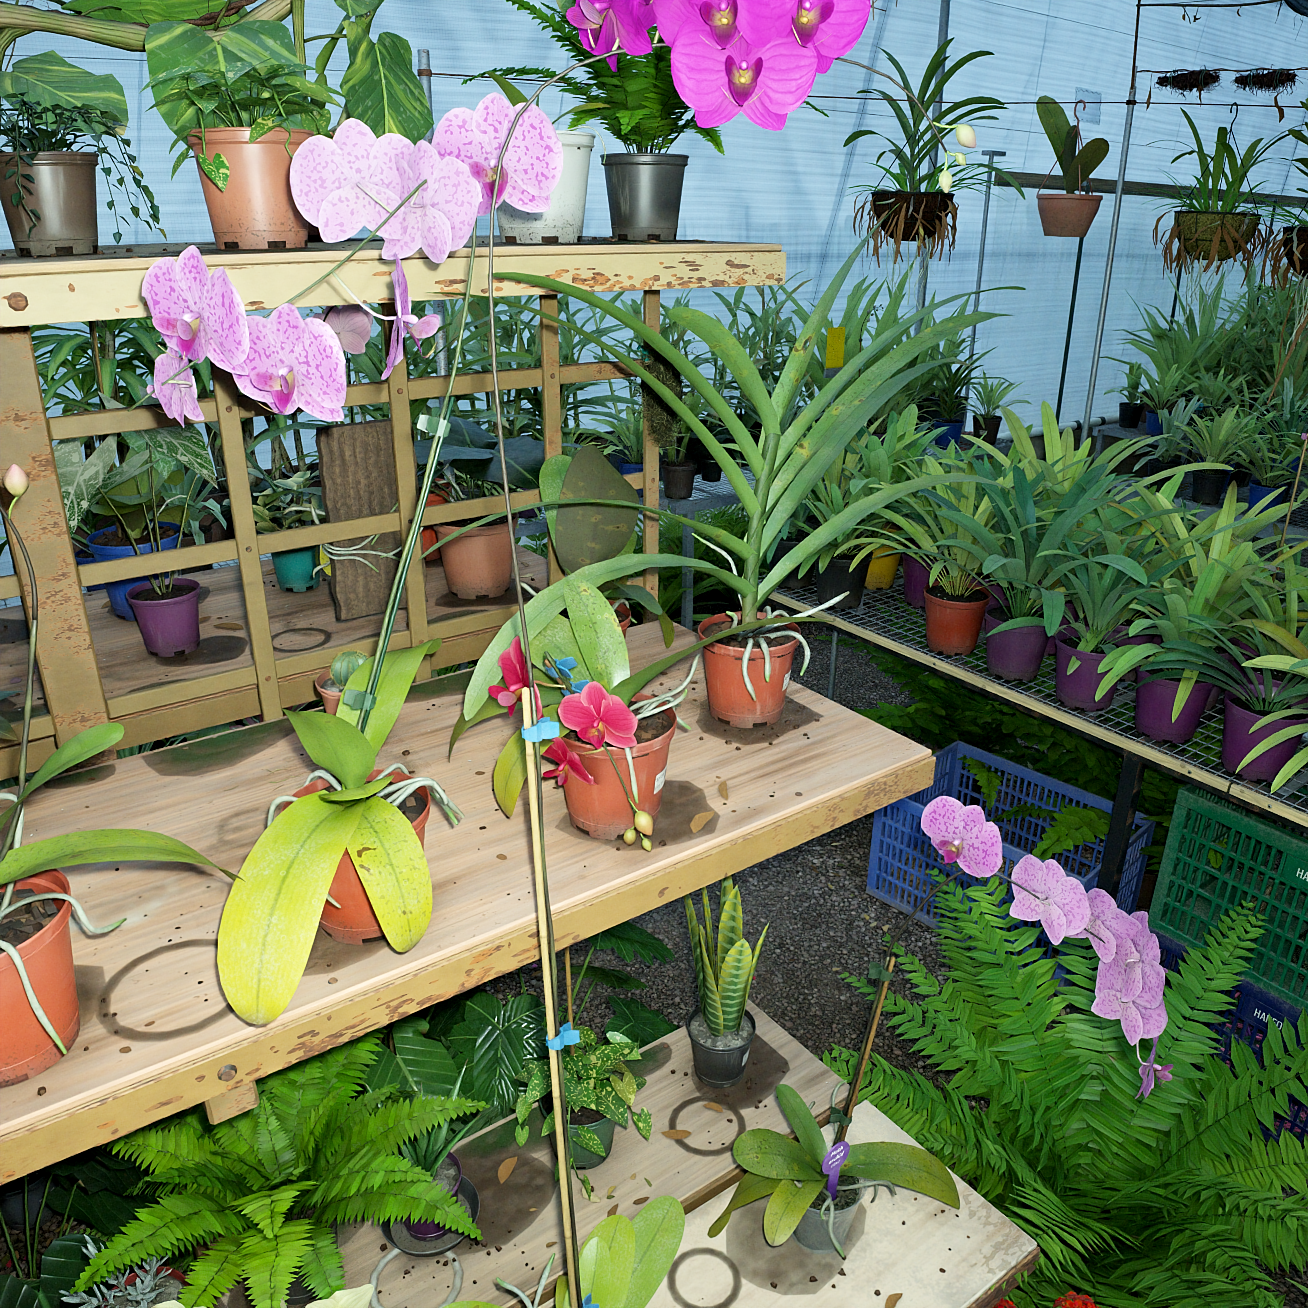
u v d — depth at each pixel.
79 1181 1.487
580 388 4.063
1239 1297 1.549
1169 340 6.402
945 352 5.585
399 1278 1.218
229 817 1.080
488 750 1.223
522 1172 1.365
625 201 1.246
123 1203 1.660
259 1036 0.804
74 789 1.127
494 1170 1.366
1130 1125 1.719
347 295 0.956
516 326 4.048
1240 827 2.025
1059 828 2.576
